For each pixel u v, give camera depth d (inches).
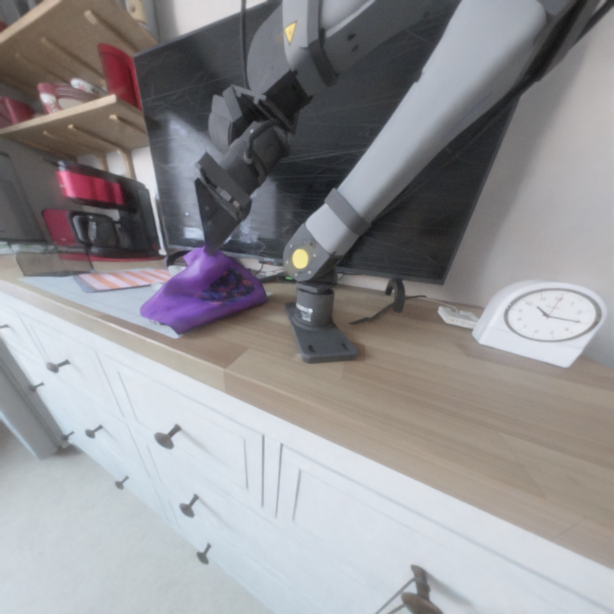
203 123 19.60
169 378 9.41
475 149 12.89
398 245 16.57
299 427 6.23
